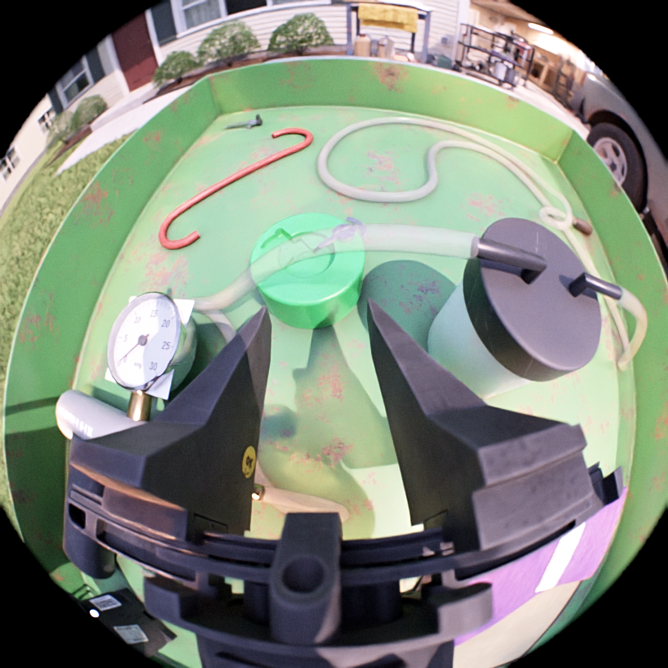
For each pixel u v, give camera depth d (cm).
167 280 16.4
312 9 143.6
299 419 13.2
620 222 13.6
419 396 6.2
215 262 16.7
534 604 6.9
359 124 22.9
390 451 12.5
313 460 12.5
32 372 9.3
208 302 15.7
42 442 9.4
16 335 7.8
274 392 13.7
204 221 18.2
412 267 16.2
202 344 14.7
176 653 5.4
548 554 8.6
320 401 13.5
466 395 6.1
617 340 13.9
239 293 15.8
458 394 6.1
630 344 13.5
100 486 8.9
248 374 8.4
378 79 20.4
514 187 19.5
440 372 6.8
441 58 175.6
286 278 12.6
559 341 6.6
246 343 8.4
